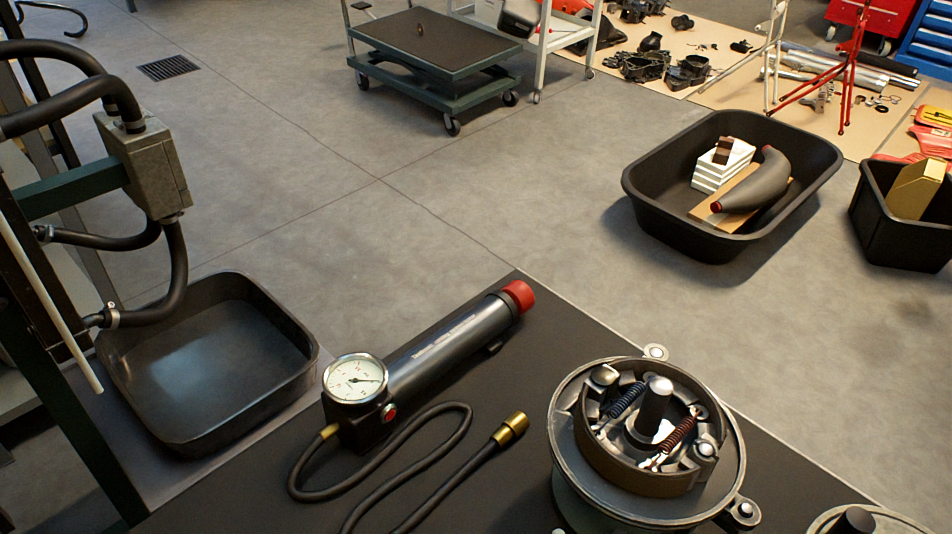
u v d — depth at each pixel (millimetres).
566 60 3368
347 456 542
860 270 2133
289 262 2082
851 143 2775
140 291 1960
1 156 1514
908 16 3343
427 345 582
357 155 2592
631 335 1879
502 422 558
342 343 1823
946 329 1935
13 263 660
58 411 940
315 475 528
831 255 2190
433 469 535
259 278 2019
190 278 2010
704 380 1758
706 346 1854
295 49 3375
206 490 515
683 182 2489
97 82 702
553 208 2352
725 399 1711
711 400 460
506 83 2820
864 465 1570
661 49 3507
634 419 466
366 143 2666
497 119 2856
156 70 3138
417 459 542
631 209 2361
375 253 2128
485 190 2428
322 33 3551
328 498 513
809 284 2073
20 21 3505
